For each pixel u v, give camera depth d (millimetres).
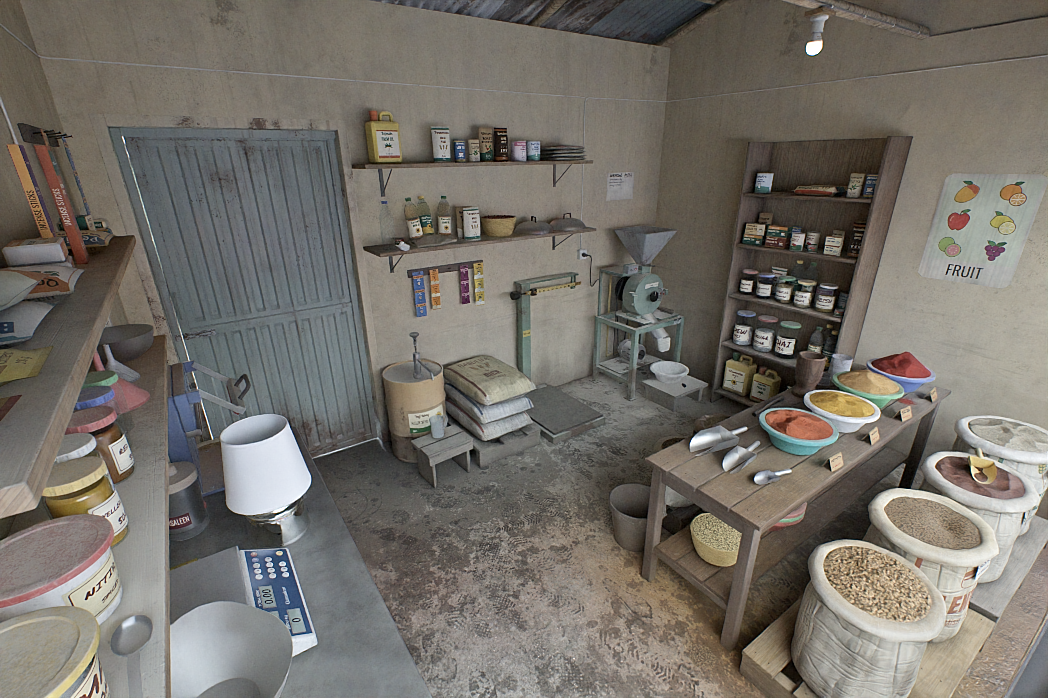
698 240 3980
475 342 3602
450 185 3123
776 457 2036
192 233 2515
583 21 3411
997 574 2055
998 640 1965
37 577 532
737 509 1741
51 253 862
